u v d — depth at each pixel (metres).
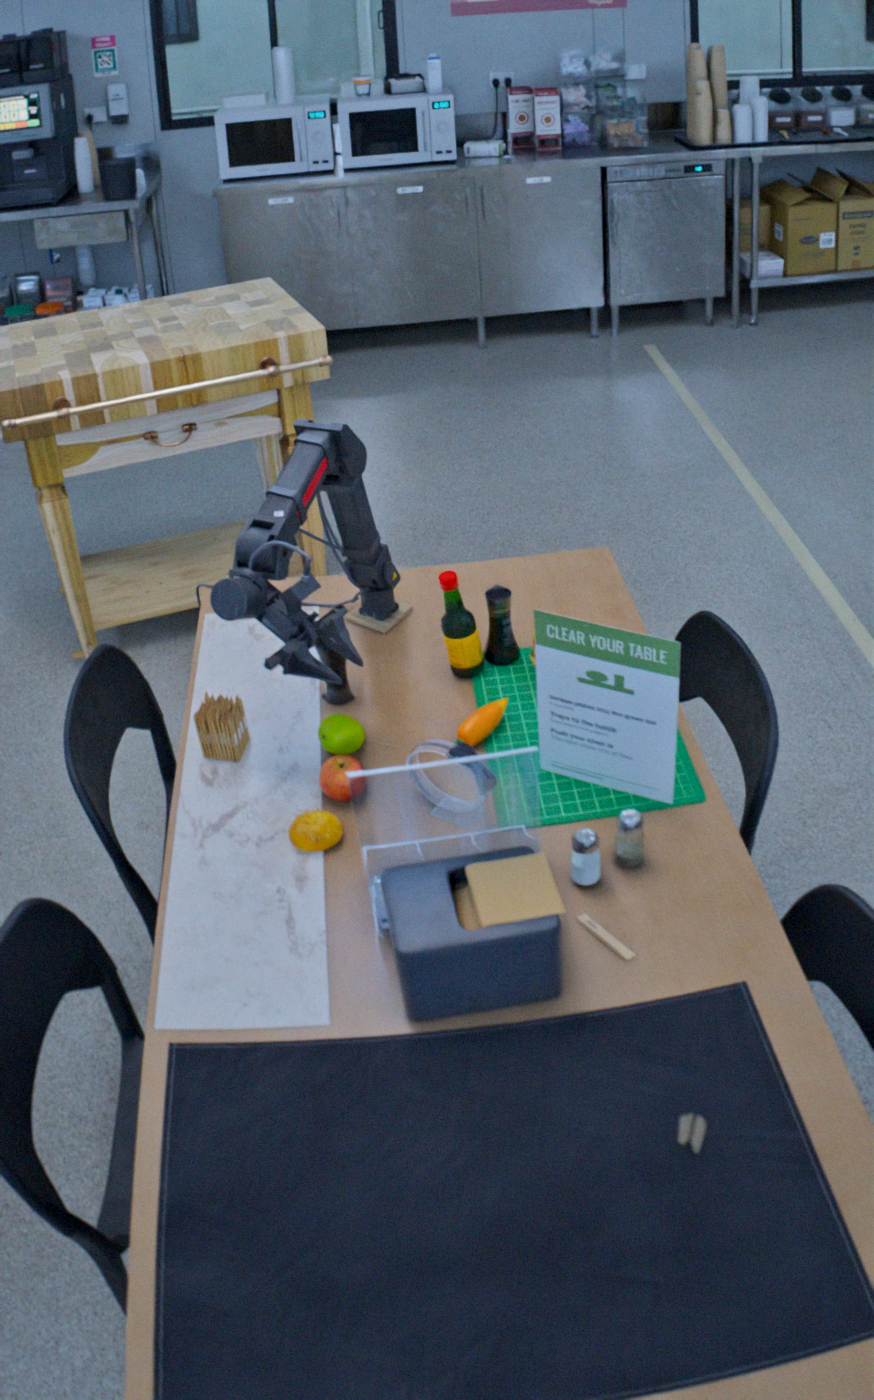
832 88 5.662
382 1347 0.679
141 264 4.952
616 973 1.184
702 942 1.221
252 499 4.019
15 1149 0.910
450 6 5.431
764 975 1.154
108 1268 0.949
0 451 4.449
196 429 2.945
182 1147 0.918
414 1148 0.936
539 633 1.500
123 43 5.269
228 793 1.532
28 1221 1.276
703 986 1.149
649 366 5.091
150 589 3.165
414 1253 0.797
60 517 2.837
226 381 2.852
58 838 2.303
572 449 4.316
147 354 2.866
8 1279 1.142
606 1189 0.872
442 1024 1.116
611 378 4.981
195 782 1.553
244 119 4.999
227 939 1.245
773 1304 0.701
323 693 1.775
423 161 5.163
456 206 5.140
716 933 1.233
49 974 1.210
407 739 1.661
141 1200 0.838
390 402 4.843
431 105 5.094
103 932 2.023
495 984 1.116
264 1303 0.724
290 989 1.166
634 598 3.297
